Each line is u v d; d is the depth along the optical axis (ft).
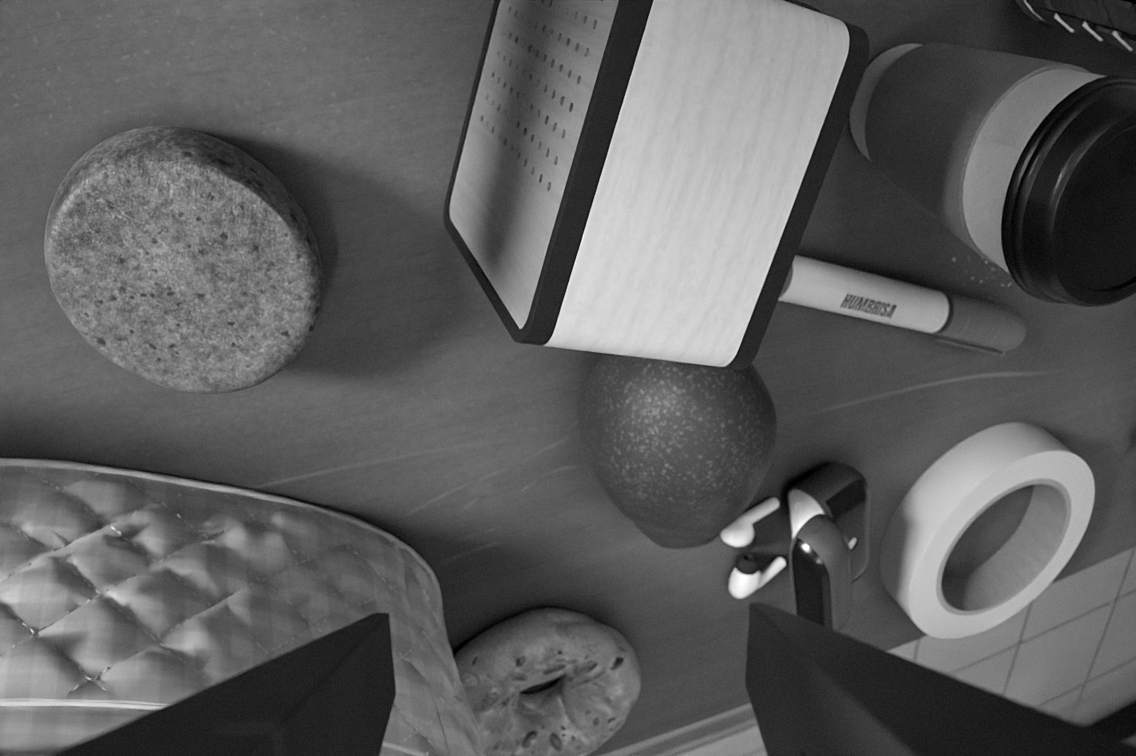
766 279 0.745
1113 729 7.507
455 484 1.120
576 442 1.145
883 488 1.367
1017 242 0.778
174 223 0.771
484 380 1.062
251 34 0.809
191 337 0.824
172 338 0.819
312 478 1.055
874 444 1.314
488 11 0.864
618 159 0.656
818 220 1.096
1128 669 7.326
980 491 1.316
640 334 0.734
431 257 0.970
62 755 0.207
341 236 0.929
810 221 1.094
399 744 0.841
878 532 1.414
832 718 0.253
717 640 1.417
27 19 0.741
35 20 0.743
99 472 0.956
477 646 1.212
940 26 1.018
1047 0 0.972
